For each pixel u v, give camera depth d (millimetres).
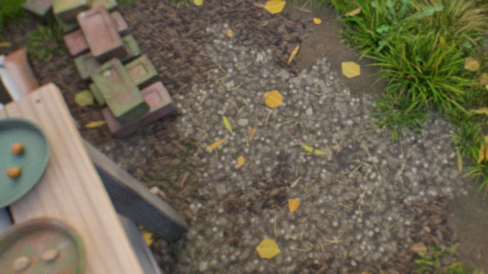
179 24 1738
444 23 1748
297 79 1624
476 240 1353
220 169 1449
